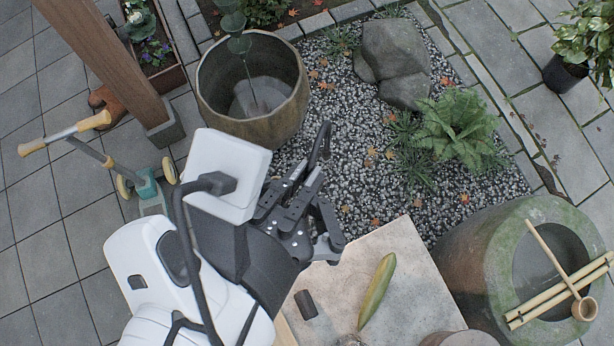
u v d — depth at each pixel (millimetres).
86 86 1707
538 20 1813
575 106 1646
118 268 220
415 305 749
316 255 302
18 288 1402
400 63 1534
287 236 299
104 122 887
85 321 1367
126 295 228
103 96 1447
